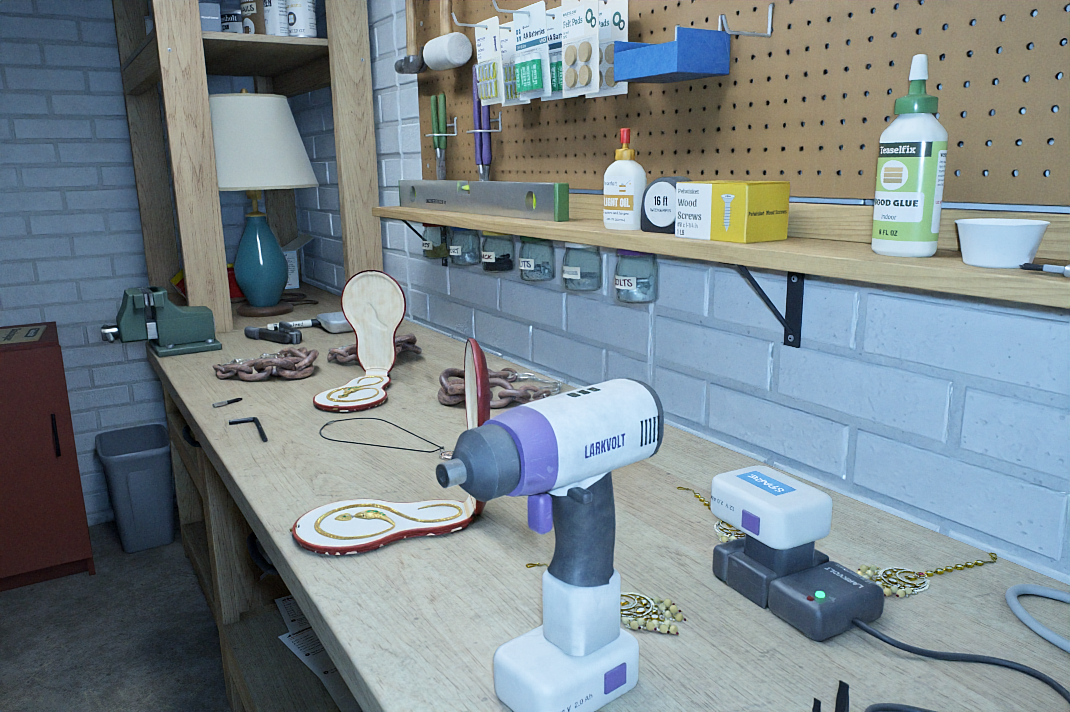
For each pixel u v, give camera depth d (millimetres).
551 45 1175
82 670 2050
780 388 966
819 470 938
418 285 1879
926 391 802
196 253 1763
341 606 673
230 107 1875
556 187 1166
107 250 2734
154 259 2412
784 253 760
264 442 1076
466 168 1533
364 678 581
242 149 1873
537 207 1218
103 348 2784
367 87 1890
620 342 1229
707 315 1062
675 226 914
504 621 646
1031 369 712
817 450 930
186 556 2631
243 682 1642
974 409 762
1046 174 679
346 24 1838
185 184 1725
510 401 1208
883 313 831
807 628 611
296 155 1956
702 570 721
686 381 1110
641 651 604
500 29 1284
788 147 876
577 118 1203
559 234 1087
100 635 2203
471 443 465
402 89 1812
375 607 670
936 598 669
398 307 1341
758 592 658
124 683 1996
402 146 1846
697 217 883
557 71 1160
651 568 726
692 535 788
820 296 897
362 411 1204
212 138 1736
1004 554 757
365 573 726
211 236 1772
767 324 970
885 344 834
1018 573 706
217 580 1778
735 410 1036
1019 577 699
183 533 2600
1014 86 668
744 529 671
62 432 2390
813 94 839
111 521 2909
